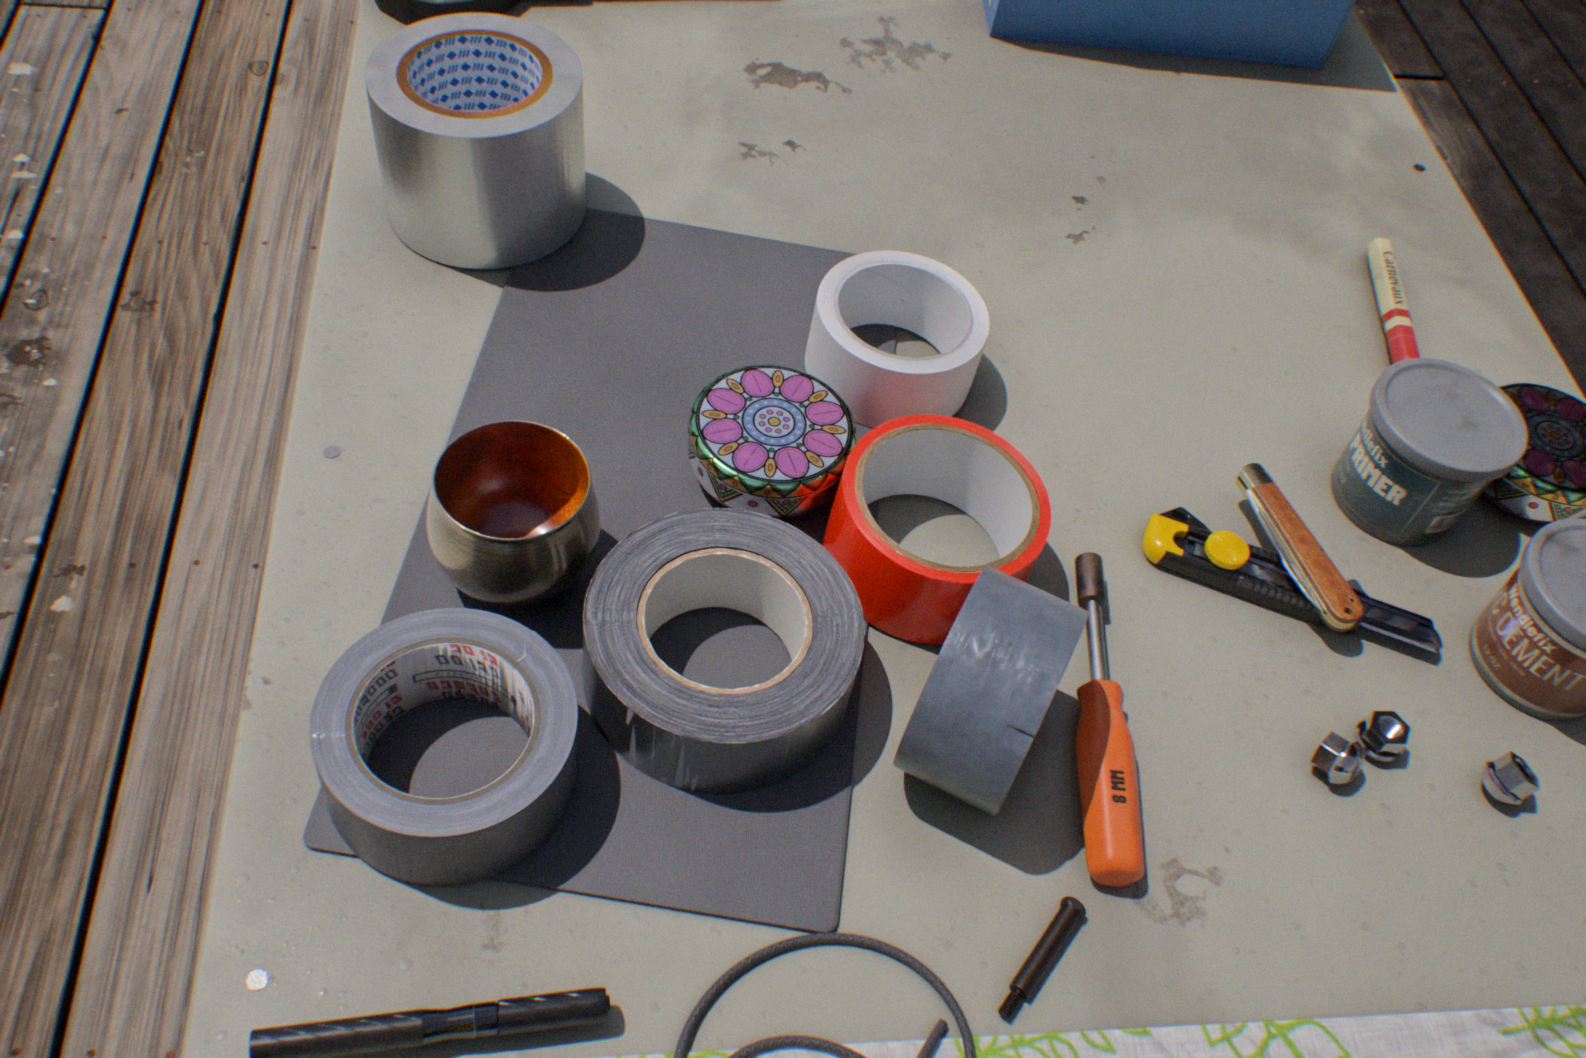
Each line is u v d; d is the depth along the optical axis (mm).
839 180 957
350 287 839
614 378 814
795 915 625
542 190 832
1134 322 903
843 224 929
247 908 601
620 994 597
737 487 731
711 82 1010
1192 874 664
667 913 622
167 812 1518
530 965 600
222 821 625
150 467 1801
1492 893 676
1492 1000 642
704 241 897
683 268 879
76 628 1644
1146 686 728
